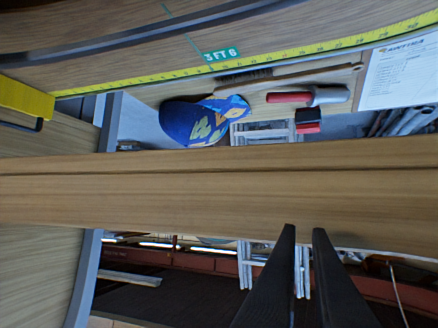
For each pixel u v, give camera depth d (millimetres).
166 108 637
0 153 630
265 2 239
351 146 141
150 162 188
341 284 86
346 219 134
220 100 601
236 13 250
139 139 3836
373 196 132
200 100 605
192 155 177
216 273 4412
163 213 175
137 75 498
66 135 780
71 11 349
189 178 174
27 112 559
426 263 5386
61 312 766
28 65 368
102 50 319
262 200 152
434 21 358
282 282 87
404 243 124
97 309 2901
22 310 685
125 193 191
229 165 165
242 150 164
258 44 391
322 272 92
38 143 705
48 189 221
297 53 409
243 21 345
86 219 199
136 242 7877
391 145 134
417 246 122
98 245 826
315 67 483
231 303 3157
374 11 331
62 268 760
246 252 2111
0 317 654
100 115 2854
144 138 3765
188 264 4701
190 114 611
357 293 83
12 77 540
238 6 247
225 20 260
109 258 5272
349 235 132
